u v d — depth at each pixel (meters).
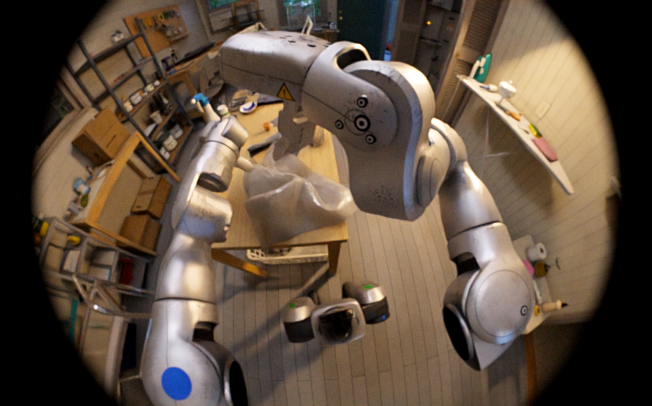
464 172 0.165
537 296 0.562
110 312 0.312
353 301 0.409
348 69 0.075
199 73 2.404
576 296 0.377
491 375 0.611
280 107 0.806
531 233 0.820
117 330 0.338
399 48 1.980
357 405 0.666
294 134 0.141
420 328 0.911
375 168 0.097
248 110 0.766
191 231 0.168
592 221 0.354
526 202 0.870
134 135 0.984
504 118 0.725
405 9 1.470
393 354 0.840
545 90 0.541
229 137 0.238
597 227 0.318
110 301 0.388
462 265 0.164
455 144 0.146
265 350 0.876
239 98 0.878
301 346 0.898
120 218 1.118
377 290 0.471
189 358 0.079
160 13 1.103
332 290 1.090
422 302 1.003
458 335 0.108
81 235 0.565
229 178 0.231
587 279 0.332
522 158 0.870
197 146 0.297
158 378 0.058
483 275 0.104
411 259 1.169
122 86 0.997
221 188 0.234
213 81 0.128
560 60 0.352
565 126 0.476
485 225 0.125
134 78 1.126
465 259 0.136
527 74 0.629
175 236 0.160
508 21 0.560
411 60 2.100
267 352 0.869
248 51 0.080
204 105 0.541
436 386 0.671
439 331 0.881
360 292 0.482
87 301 0.255
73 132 0.570
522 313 0.072
